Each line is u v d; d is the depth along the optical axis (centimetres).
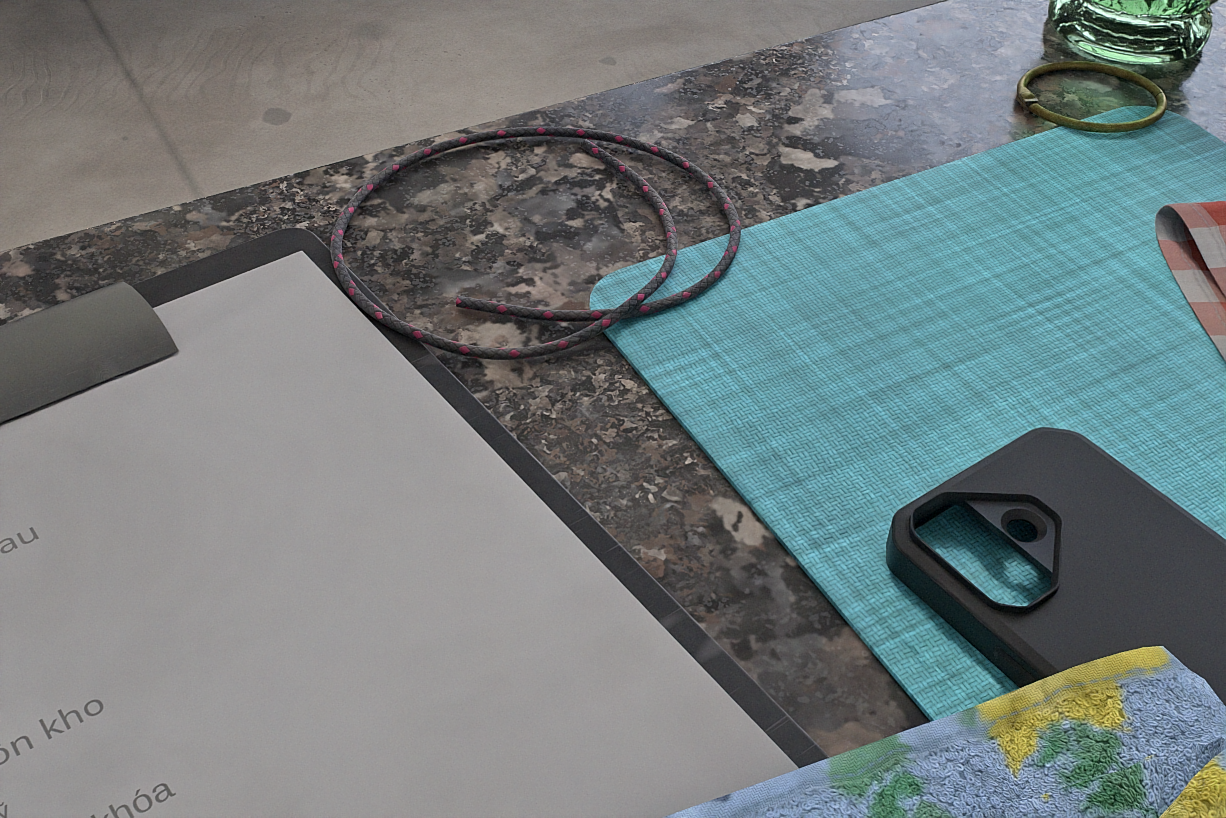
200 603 34.7
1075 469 37.7
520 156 50.9
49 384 39.9
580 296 45.0
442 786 31.1
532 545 36.5
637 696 33.1
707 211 48.7
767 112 53.7
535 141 51.7
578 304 44.7
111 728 32.0
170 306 43.3
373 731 32.1
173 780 31.0
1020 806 28.3
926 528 37.5
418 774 31.3
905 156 51.7
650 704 32.9
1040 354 43.1
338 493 37.6
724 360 42.4
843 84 55.5
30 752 31.5
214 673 33.2
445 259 46.2
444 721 32.4
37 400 39.7
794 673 34.2
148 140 222.9
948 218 48.3
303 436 39.2
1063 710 30.9
